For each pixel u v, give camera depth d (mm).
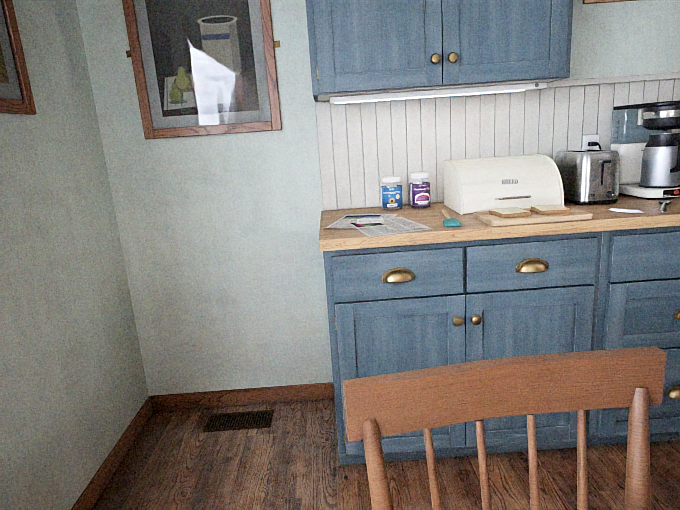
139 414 2107
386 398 630
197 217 2052
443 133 1985
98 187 1908
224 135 1972
